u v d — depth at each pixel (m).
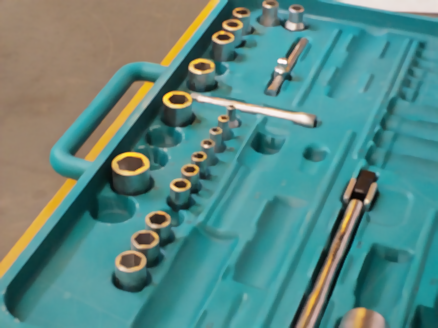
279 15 0.929
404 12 0.957
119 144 0.744
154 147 0.766
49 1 2.918
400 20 0.900
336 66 0.857
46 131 2.415
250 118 0.798
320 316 0.631
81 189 0.698
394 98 0.822
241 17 0.894
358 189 0.723
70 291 0.643
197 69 0.836
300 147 0.769
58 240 0.675
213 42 0.863
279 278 0.652
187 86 0.841
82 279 0.652
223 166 0.748
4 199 2.212
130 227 0.692
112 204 0.724
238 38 0.882
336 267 0.665
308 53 0.877
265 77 0.846
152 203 0.713
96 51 2.707
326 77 0.846
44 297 0.638
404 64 0.863
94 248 0.675
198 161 0.730
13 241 2.105
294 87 0.834
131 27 2.811
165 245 0.687
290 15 0.906
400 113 0.820
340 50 0.882
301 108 0.810
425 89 0.845
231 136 0.787
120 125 0.840
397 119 0.804
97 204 0.719
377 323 0.609
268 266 0.672
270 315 0.627
